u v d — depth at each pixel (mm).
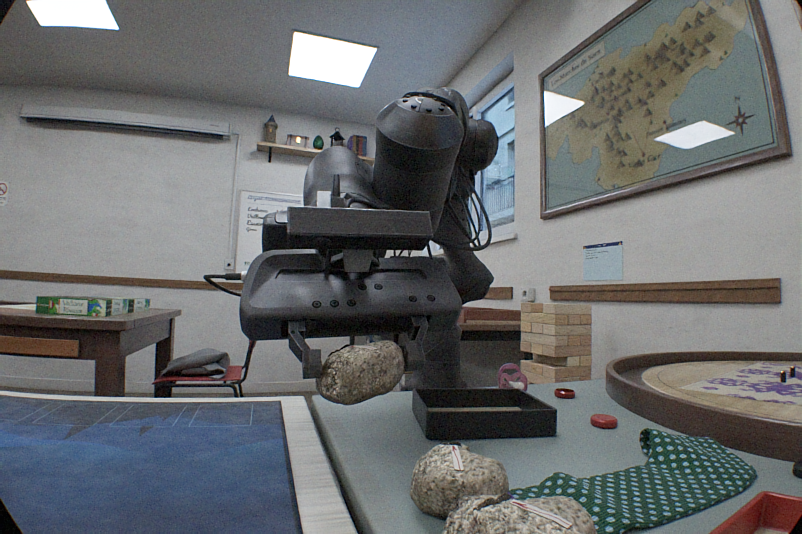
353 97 3469
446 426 417
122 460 308
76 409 421
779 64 951
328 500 280
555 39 1931
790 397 468
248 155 3619
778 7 919
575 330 1381
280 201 3675
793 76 913
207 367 1994
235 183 3553
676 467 321
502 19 2383
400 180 448
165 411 454
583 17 1739
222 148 3546
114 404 459
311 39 2626
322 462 348
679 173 1270
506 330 1800
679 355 884
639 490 287
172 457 327
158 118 3269
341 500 282
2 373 2802
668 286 1290
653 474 311
